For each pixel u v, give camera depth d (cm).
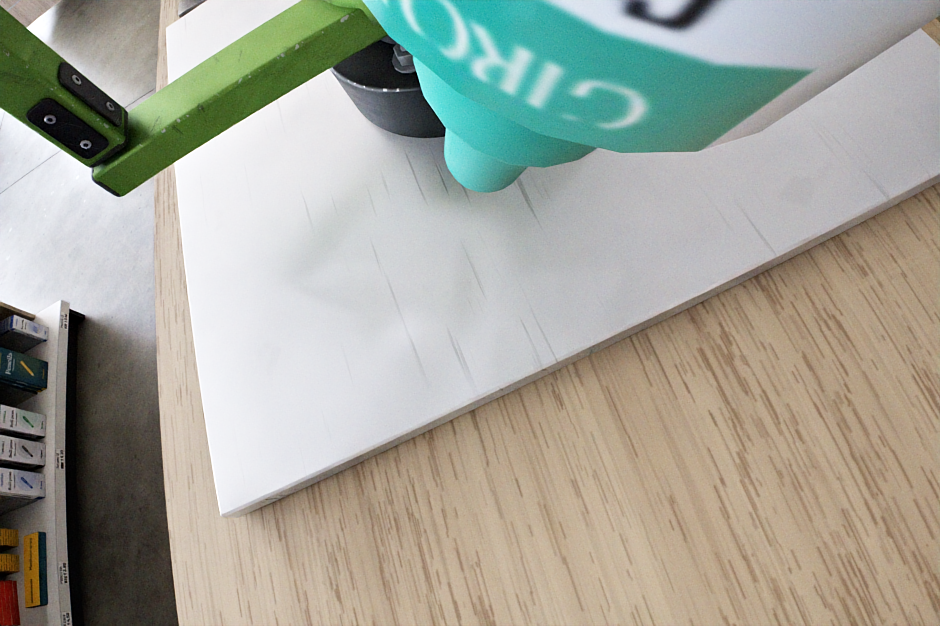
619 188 29.7
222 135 41.6
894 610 20.5
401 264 32.1
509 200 31.5
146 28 245.3
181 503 32.8
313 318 32.6
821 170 26.6
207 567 30.7
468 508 27.6
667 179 29.0
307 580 28.7
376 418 29.1
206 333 34.8
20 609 133.7
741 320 26.9
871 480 22.7
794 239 25.8
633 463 26.1
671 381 26.9
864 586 21.3
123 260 187.0
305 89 40.5
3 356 148.5
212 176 40.2
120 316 177.2
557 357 27.3
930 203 25.9
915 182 24.9
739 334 26.7
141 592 137.8
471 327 29.3
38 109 25.6
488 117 5.6
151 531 143.6
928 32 29.1
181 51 48.4
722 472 24.7
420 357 29.6
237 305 34.8
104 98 28.9
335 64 30.4
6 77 23.7
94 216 202.4
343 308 32.3
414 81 30.9
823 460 23.6
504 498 27.3
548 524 26.2
